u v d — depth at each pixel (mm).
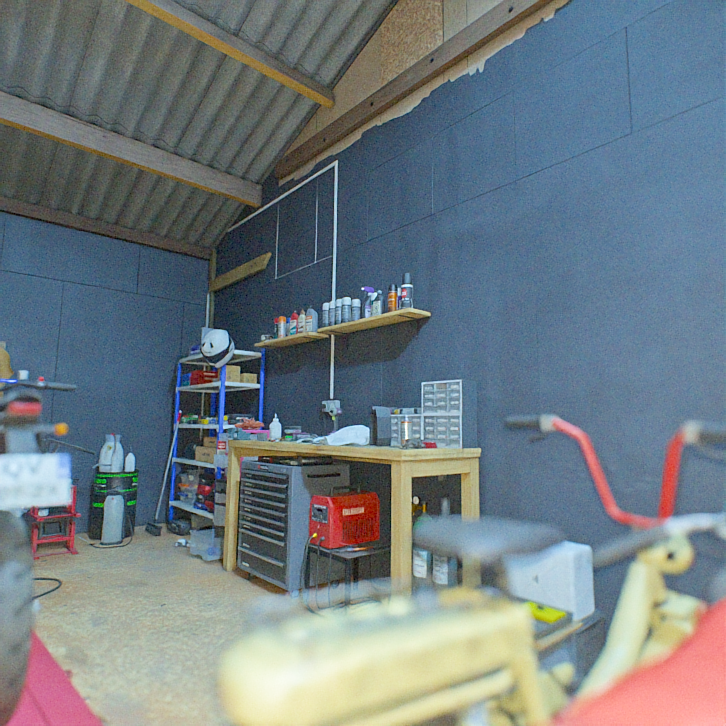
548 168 2714
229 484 3771
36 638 2032
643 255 2303
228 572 3652
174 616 2804
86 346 5090
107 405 5171
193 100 4209
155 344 5545
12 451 1300
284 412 4502
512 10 2915
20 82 3822
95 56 3739
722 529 1007
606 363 2385
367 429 3258
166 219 5447
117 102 4081
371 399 3631
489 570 1005
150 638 2513
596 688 1141
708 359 2072
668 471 1215
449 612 883
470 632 834
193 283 5895
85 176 4682
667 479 1221
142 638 2512
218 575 3577
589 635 2105
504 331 2831
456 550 876
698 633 775
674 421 2146
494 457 2805
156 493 5417
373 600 3101
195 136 4544
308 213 4500
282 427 4504
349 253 3988
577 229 2557
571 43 2677
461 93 3240
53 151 4400
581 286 2513
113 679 2107
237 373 4672
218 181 4922
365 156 3945
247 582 3426
